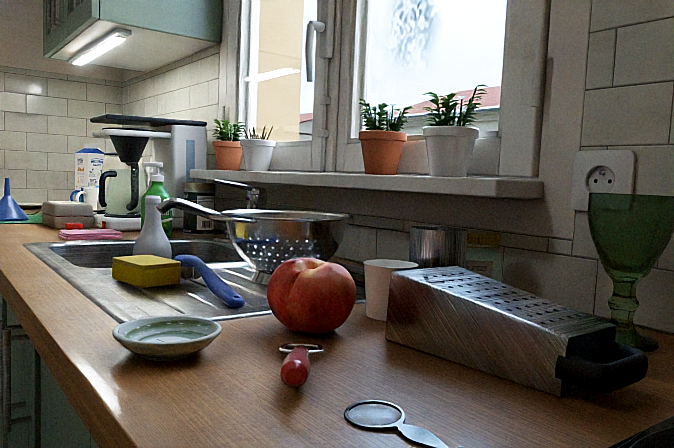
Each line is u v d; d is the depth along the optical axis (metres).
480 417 0.408
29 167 2.269
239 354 0.527
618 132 0.720
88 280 0.832
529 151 0.818
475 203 0.908
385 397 0.438
